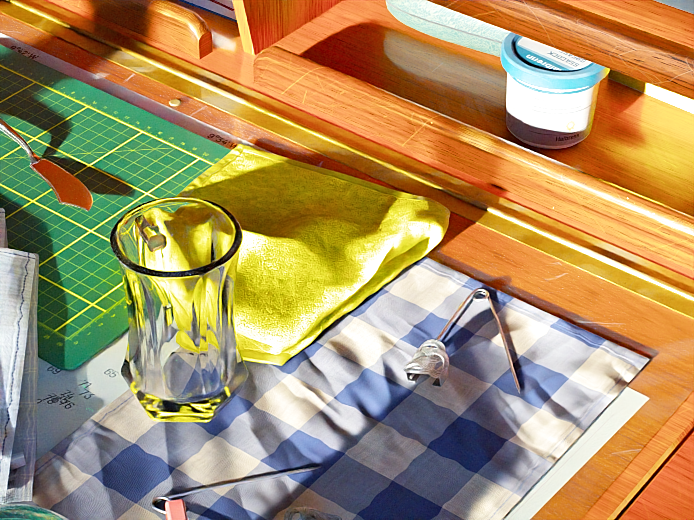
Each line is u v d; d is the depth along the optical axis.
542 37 0.863
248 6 1.134
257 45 1.161
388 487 0.823
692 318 0.938
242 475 0.828
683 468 0.842
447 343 0.912
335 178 1.036
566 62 1.046
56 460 0.834
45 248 0.973
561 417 0.866
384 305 0.938
